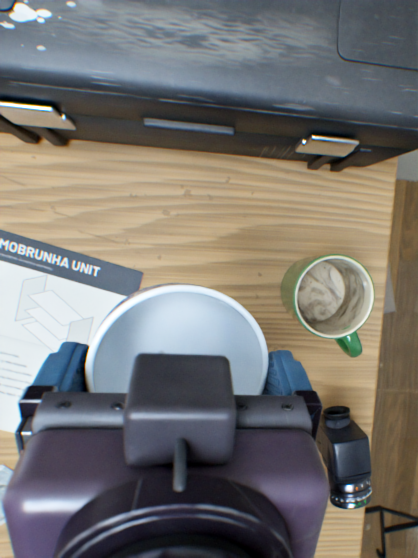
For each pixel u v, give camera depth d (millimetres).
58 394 166
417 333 1407
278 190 510
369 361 580
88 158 468
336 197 524
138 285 504
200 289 209
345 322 497
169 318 257
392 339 1396
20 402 169
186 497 123
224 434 139
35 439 145
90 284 494
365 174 524
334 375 576
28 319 491
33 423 151
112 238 490
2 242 469
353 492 460
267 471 147
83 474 135
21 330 493
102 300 501
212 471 144
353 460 449
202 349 270
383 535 1534
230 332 258
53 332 499
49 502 128
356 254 544
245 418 170
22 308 488
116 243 492
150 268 504
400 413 1462
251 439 159
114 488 128
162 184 486
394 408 1454
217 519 125
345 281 532
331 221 529
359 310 487
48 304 491
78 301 496
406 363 1424
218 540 128
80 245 486
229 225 509
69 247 484
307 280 532
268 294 536
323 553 637
